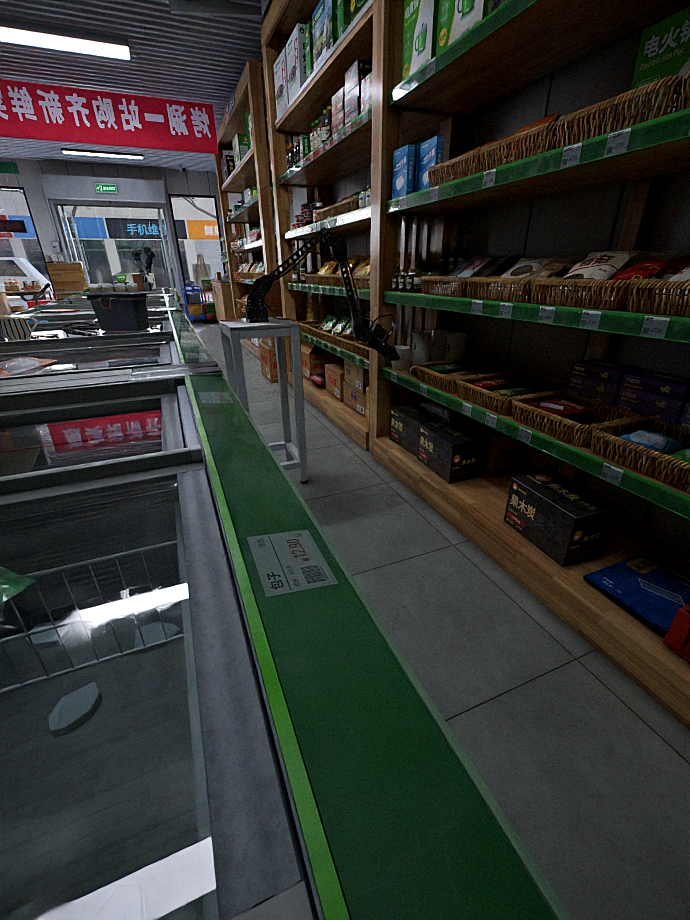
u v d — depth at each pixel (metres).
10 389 0.822
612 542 1.494
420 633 1.292
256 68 3.496
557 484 1.484
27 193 7.339
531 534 1.489
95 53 3.620
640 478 1.061
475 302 1.502
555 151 1.113
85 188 7.390
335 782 0.190
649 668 1.082
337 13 2.069
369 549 1.682
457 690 1.117
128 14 3.179
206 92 4.591
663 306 0.954
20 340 1.335
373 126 1.864
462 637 1.276
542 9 1.137
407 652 1.229
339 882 0.156
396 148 1.862
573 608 1.281
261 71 3.532
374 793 0.187
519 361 1.951
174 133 4.804
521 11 1.126
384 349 2.039
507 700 1.089
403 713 0.225
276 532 0.376
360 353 2.633
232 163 5.417
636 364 1.457
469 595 1.439
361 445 2.640
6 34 3.311
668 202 1.280
